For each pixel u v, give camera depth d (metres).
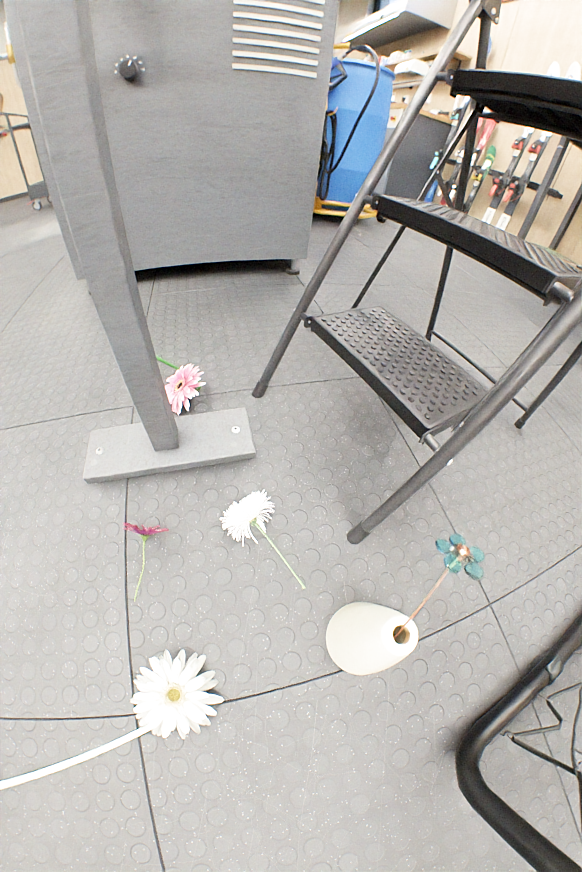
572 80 0.133
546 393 0.476
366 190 0.344
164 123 0.519
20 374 0.579
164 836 0.172
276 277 0.949
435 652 0.316
